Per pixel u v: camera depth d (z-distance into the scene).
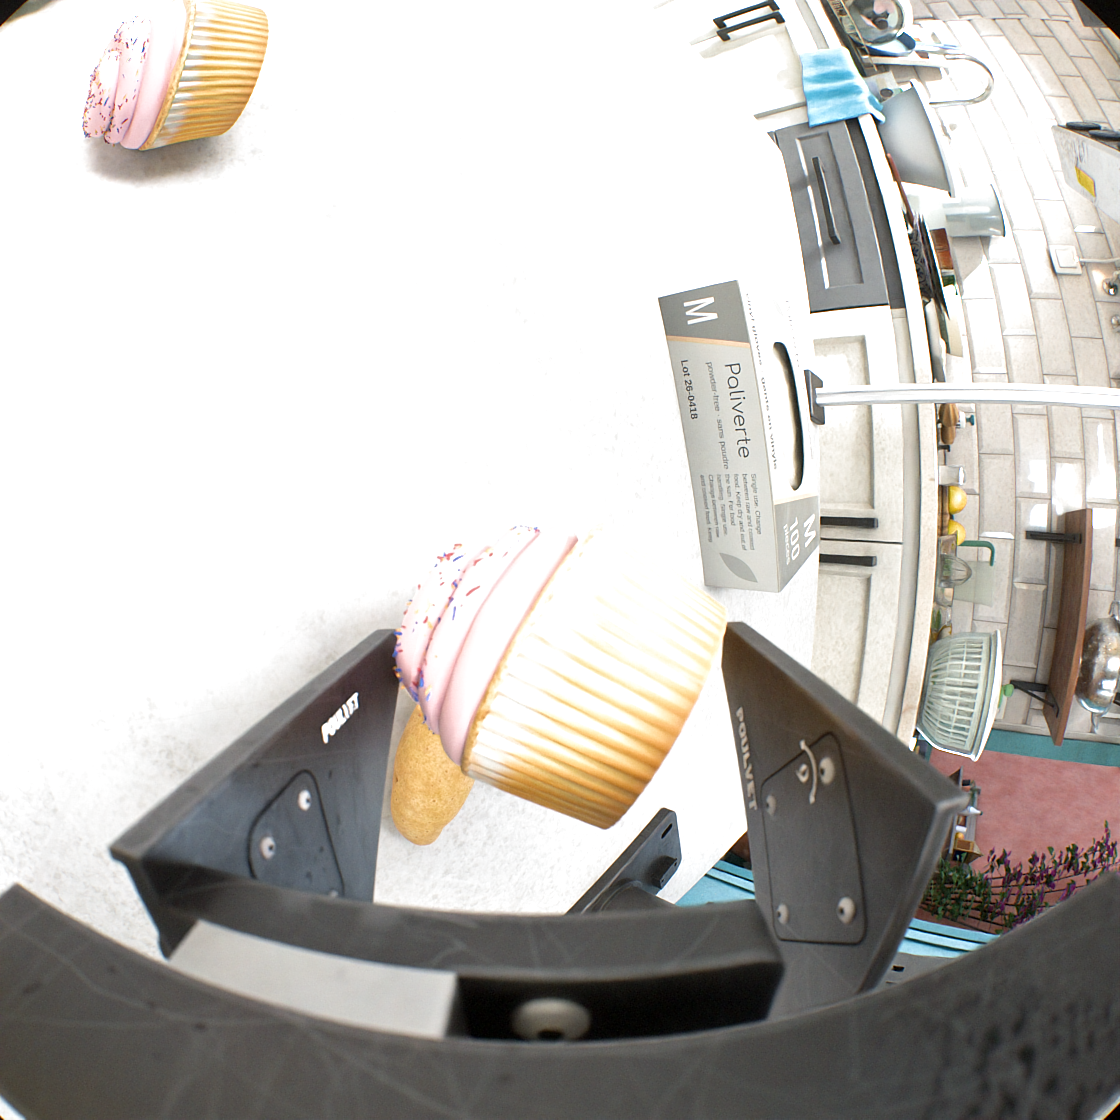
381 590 0.201
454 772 0.190
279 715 0.061
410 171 0.184
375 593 0.199
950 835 2.222
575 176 0.259
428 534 0.215
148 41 0.056
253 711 0.164
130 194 0.104
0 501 0.093
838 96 0.611
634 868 0.341
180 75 0.070
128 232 0.108
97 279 0.105
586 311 0.274
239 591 0.159
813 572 0.612
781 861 0.069
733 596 0.432
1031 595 0.869
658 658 0.085
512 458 0.245
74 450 0.112
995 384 0.403
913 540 0.706
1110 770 2.398
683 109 0.352
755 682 0.087
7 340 0.085
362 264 0.178
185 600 0.145
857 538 0.758
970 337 0.911
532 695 0.084
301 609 0.177
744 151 0.452
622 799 0.084
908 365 0.677
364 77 0.154
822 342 0.767
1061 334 0.725
